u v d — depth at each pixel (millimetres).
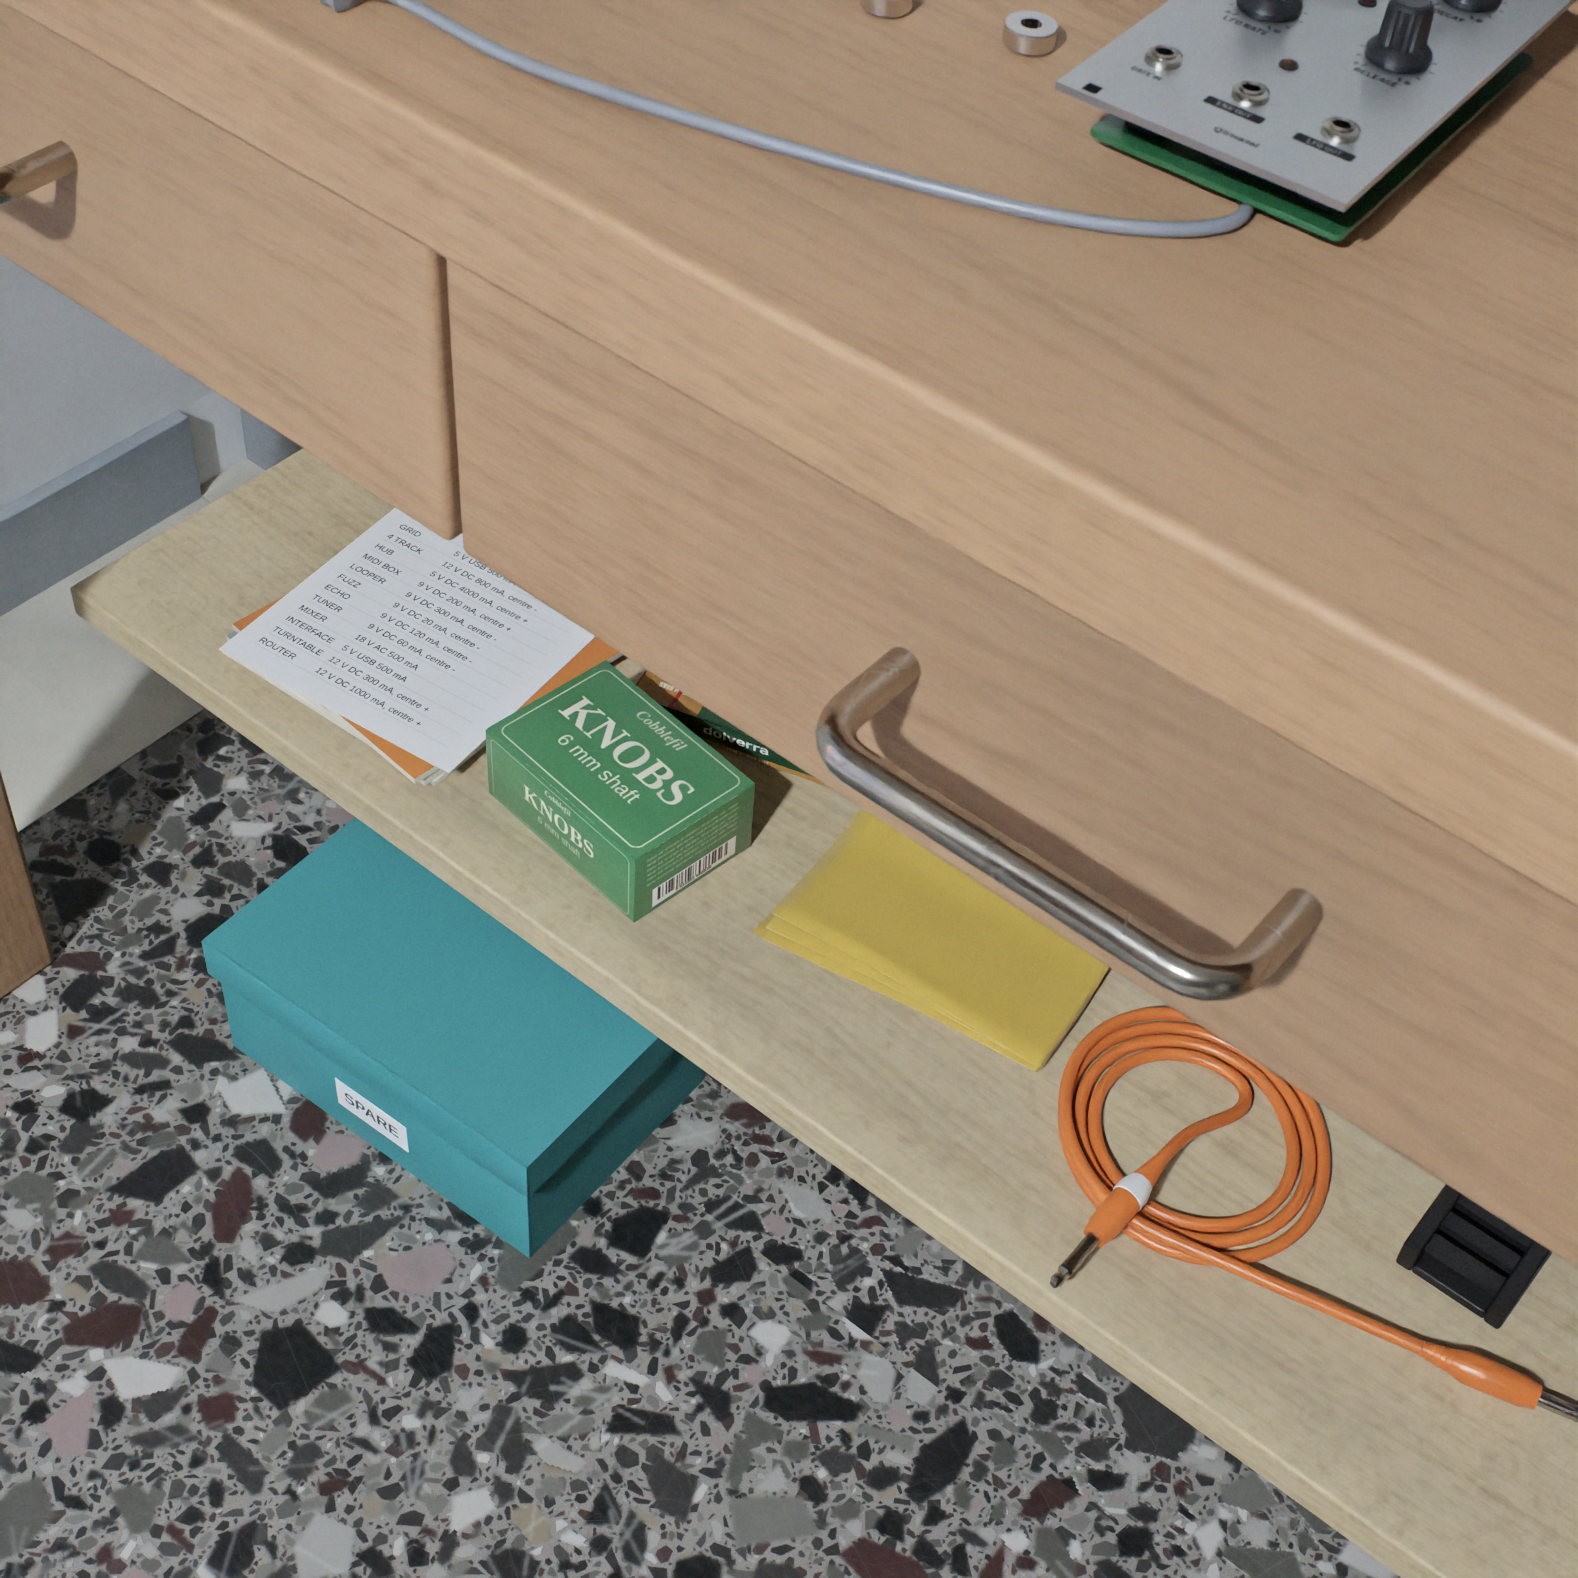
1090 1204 971
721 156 499
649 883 1048
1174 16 512
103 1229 1155
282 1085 1223
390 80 511
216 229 621
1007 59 537
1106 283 476
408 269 573
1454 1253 945
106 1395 1093
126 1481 1065
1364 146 479
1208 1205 975
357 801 1106
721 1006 1030
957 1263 1177
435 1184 1180
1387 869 466
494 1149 1100
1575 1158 477
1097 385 451
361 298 594
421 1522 1061
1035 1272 946
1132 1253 956
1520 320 478
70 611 1461
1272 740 467
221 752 1387
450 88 511
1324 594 413
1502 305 481
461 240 515
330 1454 1081
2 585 1440
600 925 1057
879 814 571
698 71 523
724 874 1084
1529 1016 463
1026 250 482
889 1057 1017
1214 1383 916
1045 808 527
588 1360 1124
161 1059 1229
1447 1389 922
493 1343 1127
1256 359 461
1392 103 492
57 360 1396
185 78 551
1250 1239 959
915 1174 975
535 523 600
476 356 575
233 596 1192
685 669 592
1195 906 512
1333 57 504
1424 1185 990
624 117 507
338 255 590
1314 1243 965
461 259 519
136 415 1474
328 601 1176
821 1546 1067
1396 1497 888
